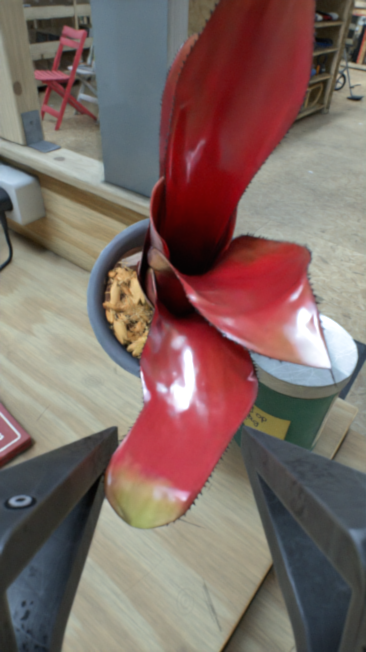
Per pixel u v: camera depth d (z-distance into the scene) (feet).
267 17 0.365
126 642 1.044
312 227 8.919
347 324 6.555
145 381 0.467
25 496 0.261
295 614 0.305
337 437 1.536
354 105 17.203
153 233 0.485
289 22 0.361
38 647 0.281
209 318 0.297
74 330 1.909
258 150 0.429
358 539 0.216
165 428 0.436
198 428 0.445
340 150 12.786
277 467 0.339
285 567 0.325
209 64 0.395
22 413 1.556
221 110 0.430
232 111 0.428
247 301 0.357
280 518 0.361
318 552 0.334
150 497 0.378
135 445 0.412
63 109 12.845
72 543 0.340
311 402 1.189
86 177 1.786
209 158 0.463
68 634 1.051
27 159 1.958
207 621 1.086
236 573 1.178
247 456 0.436
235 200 0.472
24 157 1.965
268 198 9.913
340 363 1.192
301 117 15.386
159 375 0.487
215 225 0.540
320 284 7.342
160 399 0.464
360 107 17.002
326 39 14.241
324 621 0.290
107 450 0.416
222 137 0.446
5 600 0.216
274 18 0.364
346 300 7.025
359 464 1.600
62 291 2.123
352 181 10.956
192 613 1.099
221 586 1.151
